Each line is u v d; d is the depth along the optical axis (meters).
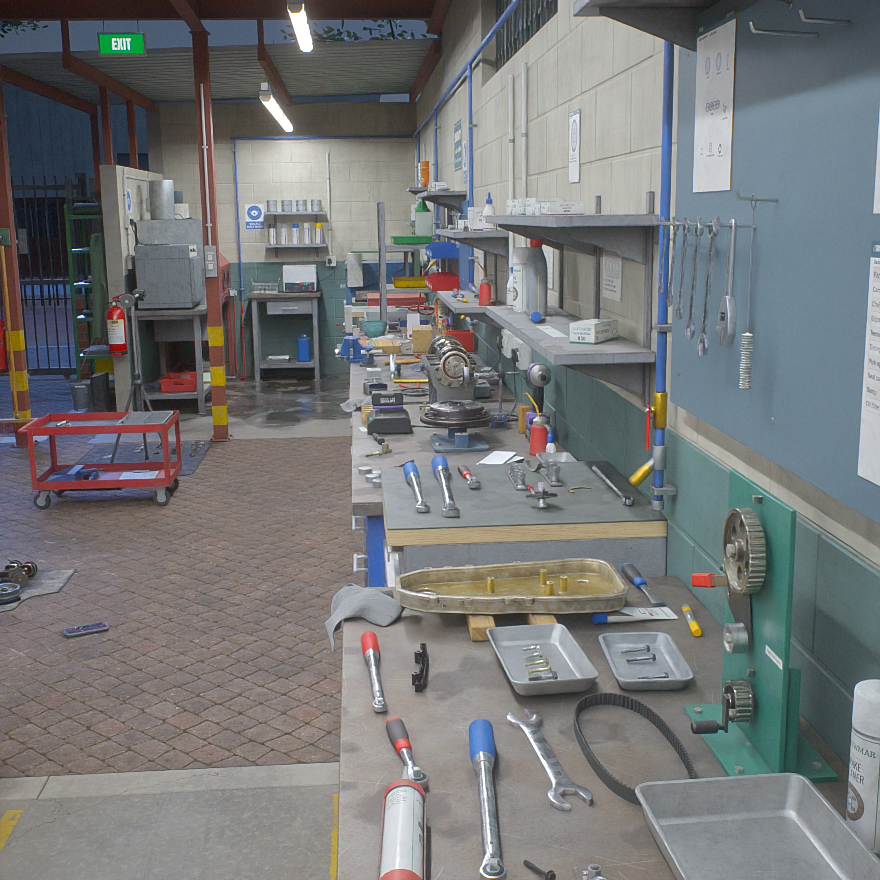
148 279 9.358
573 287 3.452
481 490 2.732
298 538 5.870
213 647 4.401
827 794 1.486
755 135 1.769
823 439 1.543
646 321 2.546
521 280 3.480
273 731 3.675
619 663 1.920
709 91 1.982
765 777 1.436
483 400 4.671
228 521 6.219
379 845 1.381
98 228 11.463
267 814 3.165
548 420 3.572
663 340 2.325
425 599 2.088
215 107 11.280
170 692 3.989
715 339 1.996
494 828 1.378
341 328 11.803
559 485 2.758
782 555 1.472
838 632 1.589
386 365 5.774
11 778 3.391
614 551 2.461
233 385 11.227
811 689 1.692
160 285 9.374
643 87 2.561
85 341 11.635
